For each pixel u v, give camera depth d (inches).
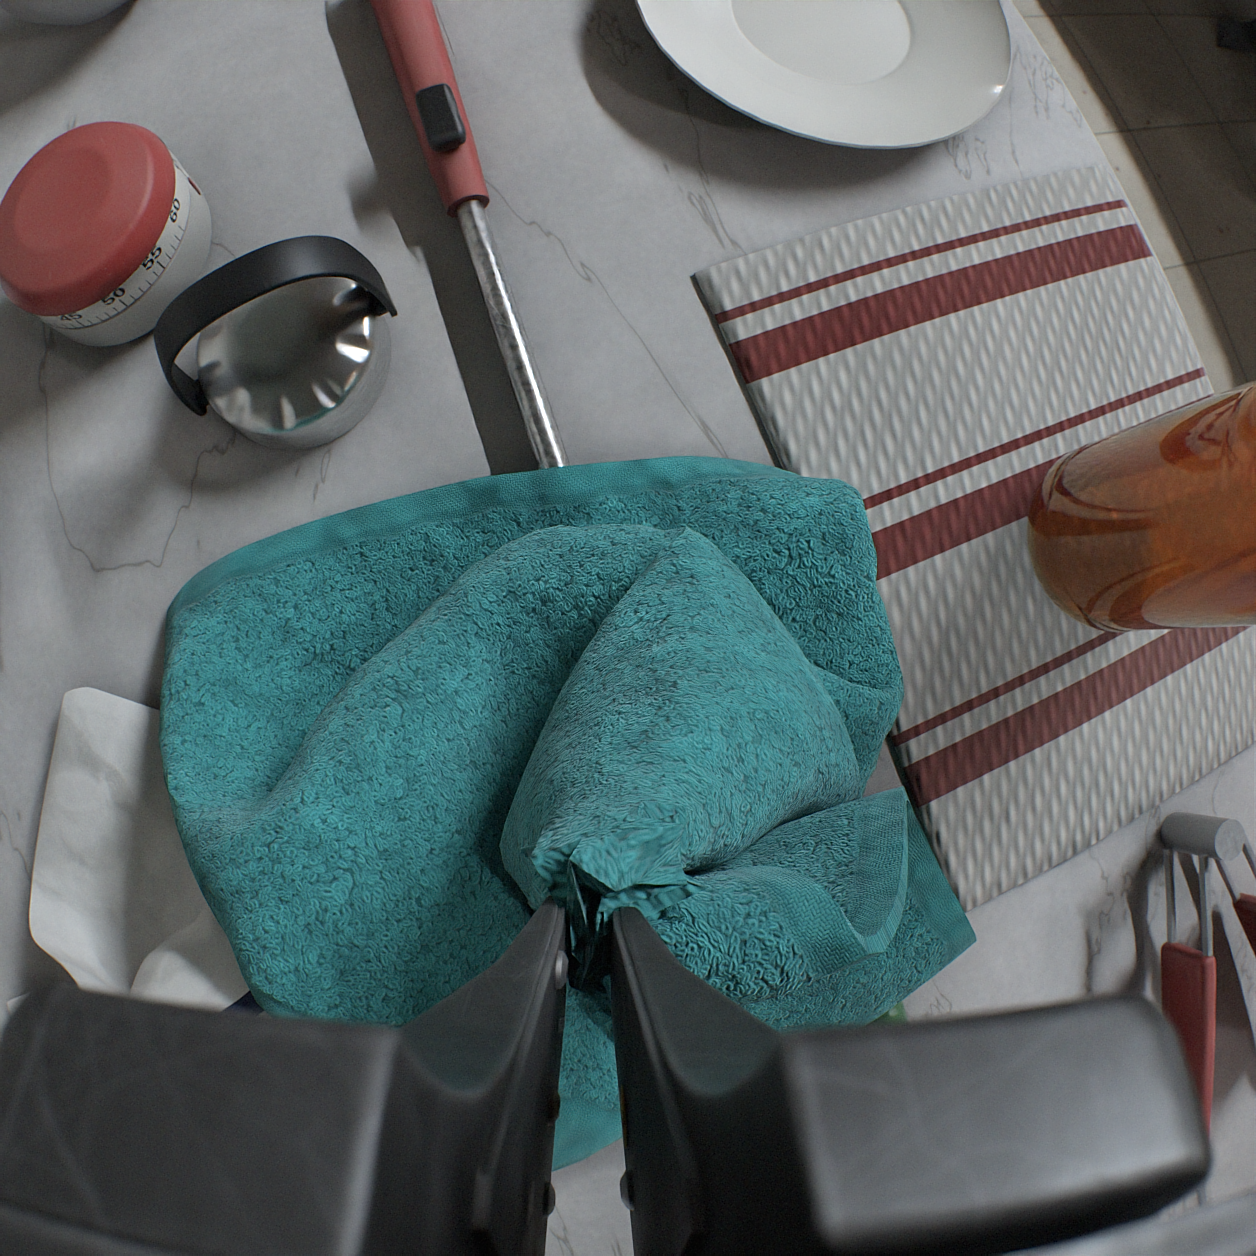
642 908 5.33
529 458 10.61
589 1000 9.42
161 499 10.35
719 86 10.10
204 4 10.33
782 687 7.66
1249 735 11.03
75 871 9.82
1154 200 46.52
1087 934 11.02
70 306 8.69
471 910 8.26
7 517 10.21
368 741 8.35
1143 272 11.01
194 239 9.71
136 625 10.33
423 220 10.54
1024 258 10.84
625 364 10.68
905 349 10.75
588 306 10.65
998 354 10.83
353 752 8.27
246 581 10.02
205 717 9.25
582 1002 9.33
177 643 9.62
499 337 10.14
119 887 10.04
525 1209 3.15
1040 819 10.86
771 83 10.39
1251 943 10.75
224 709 9.42
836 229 10.70
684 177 10.73
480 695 9.15
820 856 7.20
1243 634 11.03
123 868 10.02
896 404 10.76
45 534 10.25
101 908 10.02
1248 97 47.27
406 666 8.85
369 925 7.66
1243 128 47.16
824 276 10.71
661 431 10.70
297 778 8.17
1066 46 46.30
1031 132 11.02
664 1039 3.21
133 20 10.25
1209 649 11.00
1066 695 10.86
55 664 10.26
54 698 10.25
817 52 10.64
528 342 10.24
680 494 10.10
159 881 10.14
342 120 10.47
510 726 9.35
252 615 9.88
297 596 10.12
